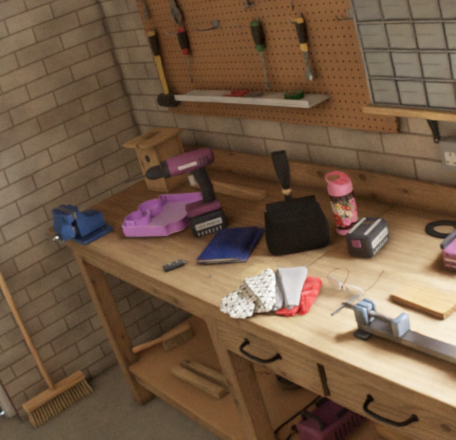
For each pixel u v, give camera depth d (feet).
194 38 7.989
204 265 6.514
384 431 6.775
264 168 8.069
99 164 9.980
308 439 6.894
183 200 8.057
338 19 5.889
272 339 5.283
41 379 9.961
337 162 7.187
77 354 10.294
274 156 5.920
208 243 6.937
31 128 9.198
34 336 9.778
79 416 9.694
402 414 4.583
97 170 9.978
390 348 4.621
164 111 9.461
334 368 4.777
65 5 9.139
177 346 9.489
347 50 6.219
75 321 10.179
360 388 4.850
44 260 9.686
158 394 8.938
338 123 6.789
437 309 4.778
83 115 9.668
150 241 7.360
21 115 9.066
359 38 5.419
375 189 6.763
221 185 8.176
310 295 5.416
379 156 6.658
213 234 7.104
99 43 9.599
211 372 8.546
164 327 11.252
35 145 9.285
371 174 6.714
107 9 9.382
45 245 9.656
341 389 5.060
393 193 6.588
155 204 8.106
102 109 9.842
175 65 8.576
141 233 7.471
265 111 7.610
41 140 9.328
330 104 6.749
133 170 10.364
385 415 4.755
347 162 7.065
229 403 8.051
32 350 9.511
